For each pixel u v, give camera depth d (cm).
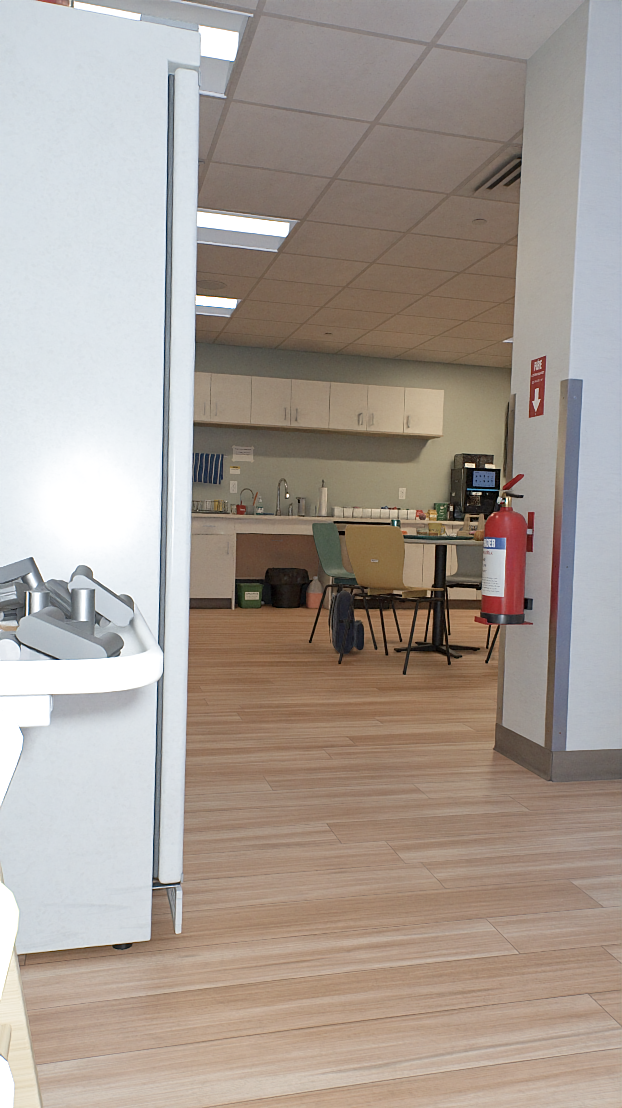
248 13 287.2
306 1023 145.1
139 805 163.8
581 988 159.1
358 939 174.1
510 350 816.9
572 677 285.6
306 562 841.0
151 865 165.1
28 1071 95.4
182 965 162.3
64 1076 130.4
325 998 152.7
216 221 491.6
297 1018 146.4
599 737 289.5
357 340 790.7
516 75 321.4
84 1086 128.3
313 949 169.6
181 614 164.0
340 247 524.6
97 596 78.2
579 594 284.6
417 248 522.3
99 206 156.0
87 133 154.8
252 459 841.9
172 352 161.2
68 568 158.0
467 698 416.0
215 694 407.2
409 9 282.8
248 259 554.5
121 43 155.5
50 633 59.4
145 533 161.2
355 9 283.5
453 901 192.9
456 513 877.8
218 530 775.9
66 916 161.5
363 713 376.5
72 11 153.1
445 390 889.8
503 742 317.3
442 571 559.5
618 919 187.3
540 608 293.8
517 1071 134.7
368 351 840.1
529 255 305.9
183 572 163.7
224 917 181.8
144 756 163.5
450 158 394.0
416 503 888.6
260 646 563.3
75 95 154.0
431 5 280.4
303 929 177.6
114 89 155.6
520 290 311.7
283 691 419.0
